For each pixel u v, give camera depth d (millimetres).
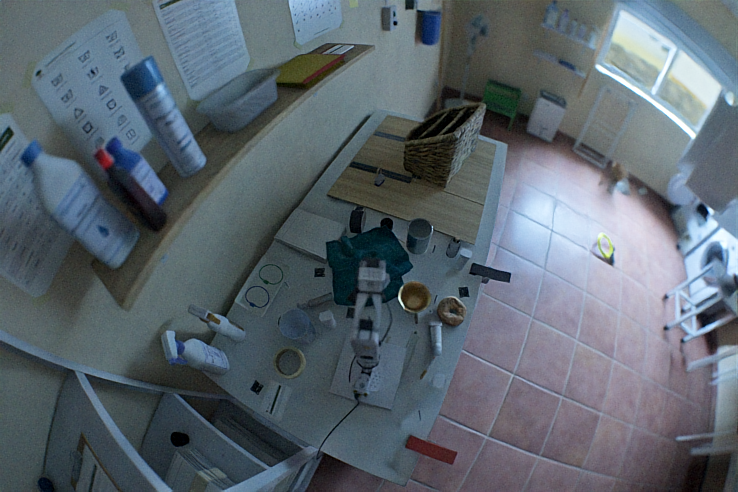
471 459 1219
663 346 1357
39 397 199
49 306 249
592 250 1853
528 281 1750
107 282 318
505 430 1284
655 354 1342
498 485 1114
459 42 2395
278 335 777
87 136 255
